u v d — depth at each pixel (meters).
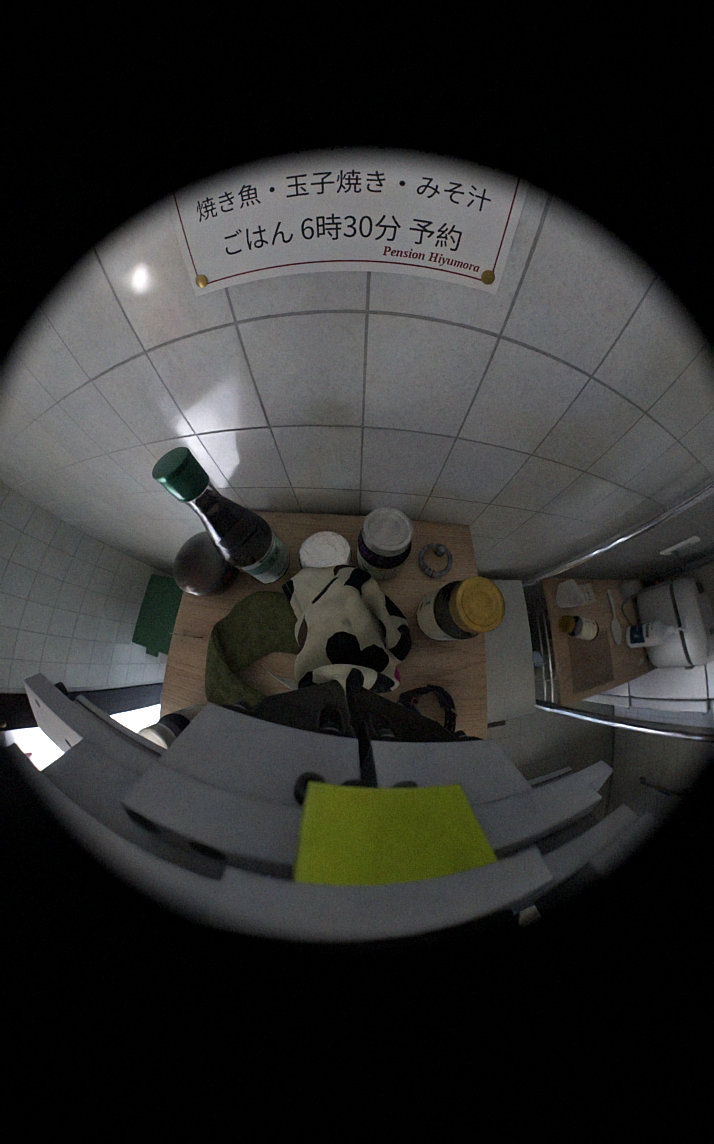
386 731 0.053
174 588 0.731
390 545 0.204
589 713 0.271
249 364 0.128
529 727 0.878
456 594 0.165
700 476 0.112
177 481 0.106
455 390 0.144
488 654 0.461
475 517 0.316
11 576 0.201
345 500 0.303
